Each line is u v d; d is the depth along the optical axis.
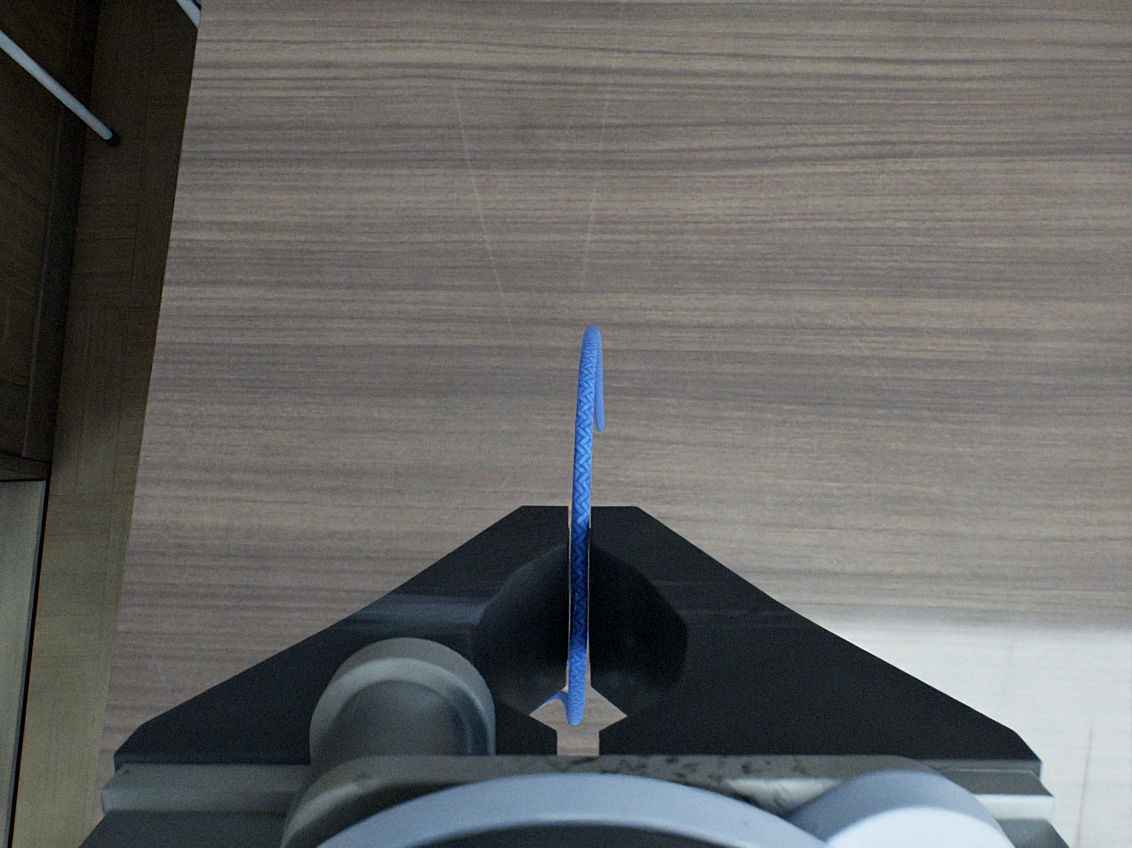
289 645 0.506
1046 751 0.478
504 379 0.536
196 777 0.077
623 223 0.555
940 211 0.549
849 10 0.582
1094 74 0.565
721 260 0.547
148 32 1.542
